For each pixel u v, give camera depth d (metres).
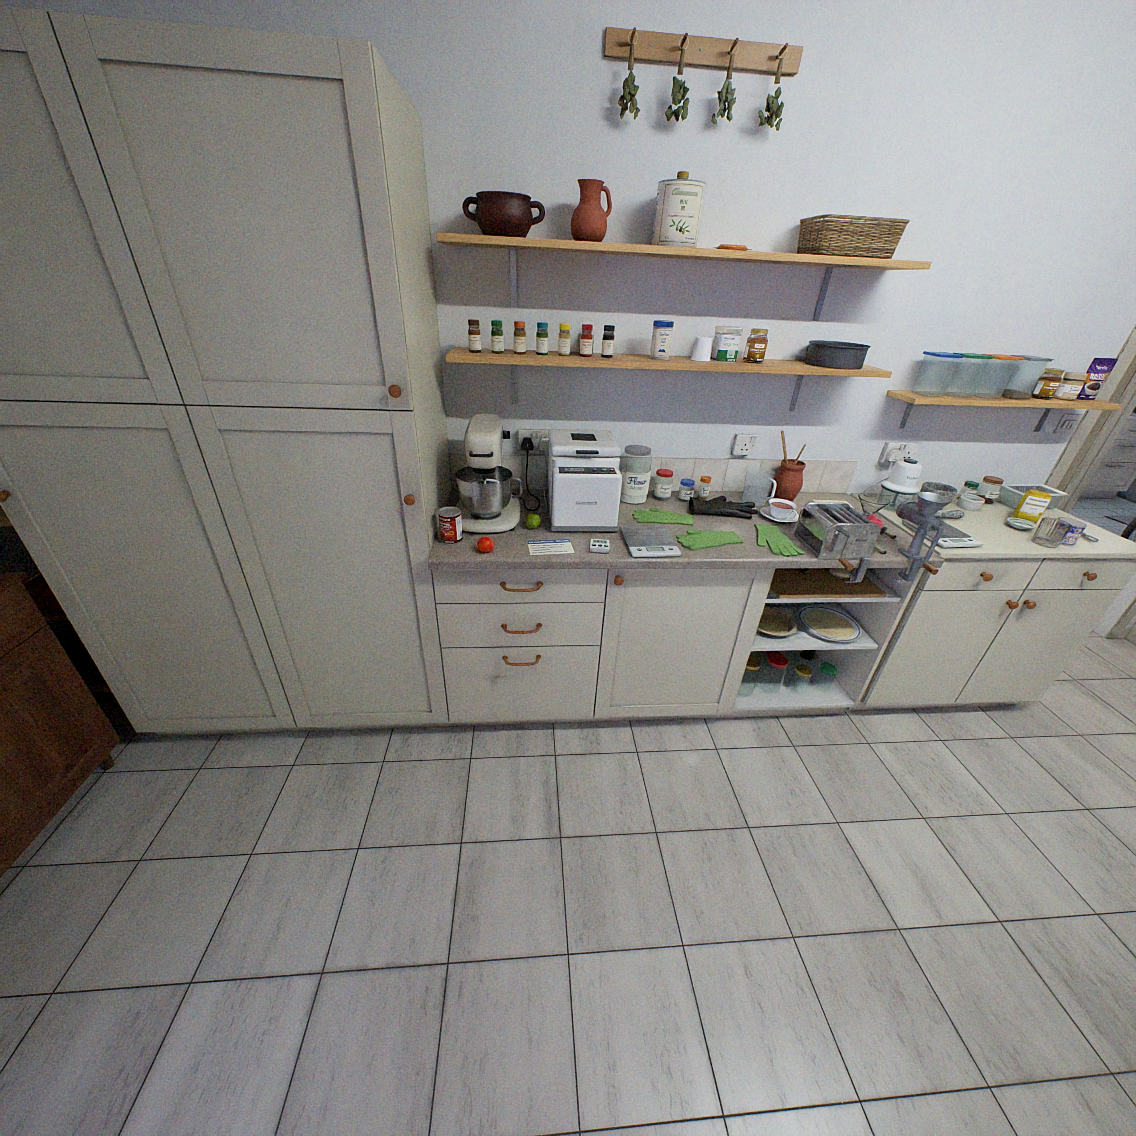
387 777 1.890
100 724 1.774
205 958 1.375
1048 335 1.968
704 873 1.634
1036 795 1.950
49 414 1.295
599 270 1.728
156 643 1.701
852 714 2.281
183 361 1.256
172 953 1.382
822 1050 1.266
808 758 2.055
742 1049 1.261
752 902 1.564
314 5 1.350
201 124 1.038
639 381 1.933
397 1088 1.174
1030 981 1.415
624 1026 1.290
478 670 1.872
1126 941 1.515
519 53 1.430
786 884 1.616
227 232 1.135
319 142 1.068
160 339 1.227
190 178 1.081
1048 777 2.026
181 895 1.509
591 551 1.653
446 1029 1.269
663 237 1.553
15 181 1.060
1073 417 2.149
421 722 1.991
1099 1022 1.341
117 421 1.317
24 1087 1.148
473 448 1.604
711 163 1.598
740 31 1.444
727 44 1.443
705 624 1.856
